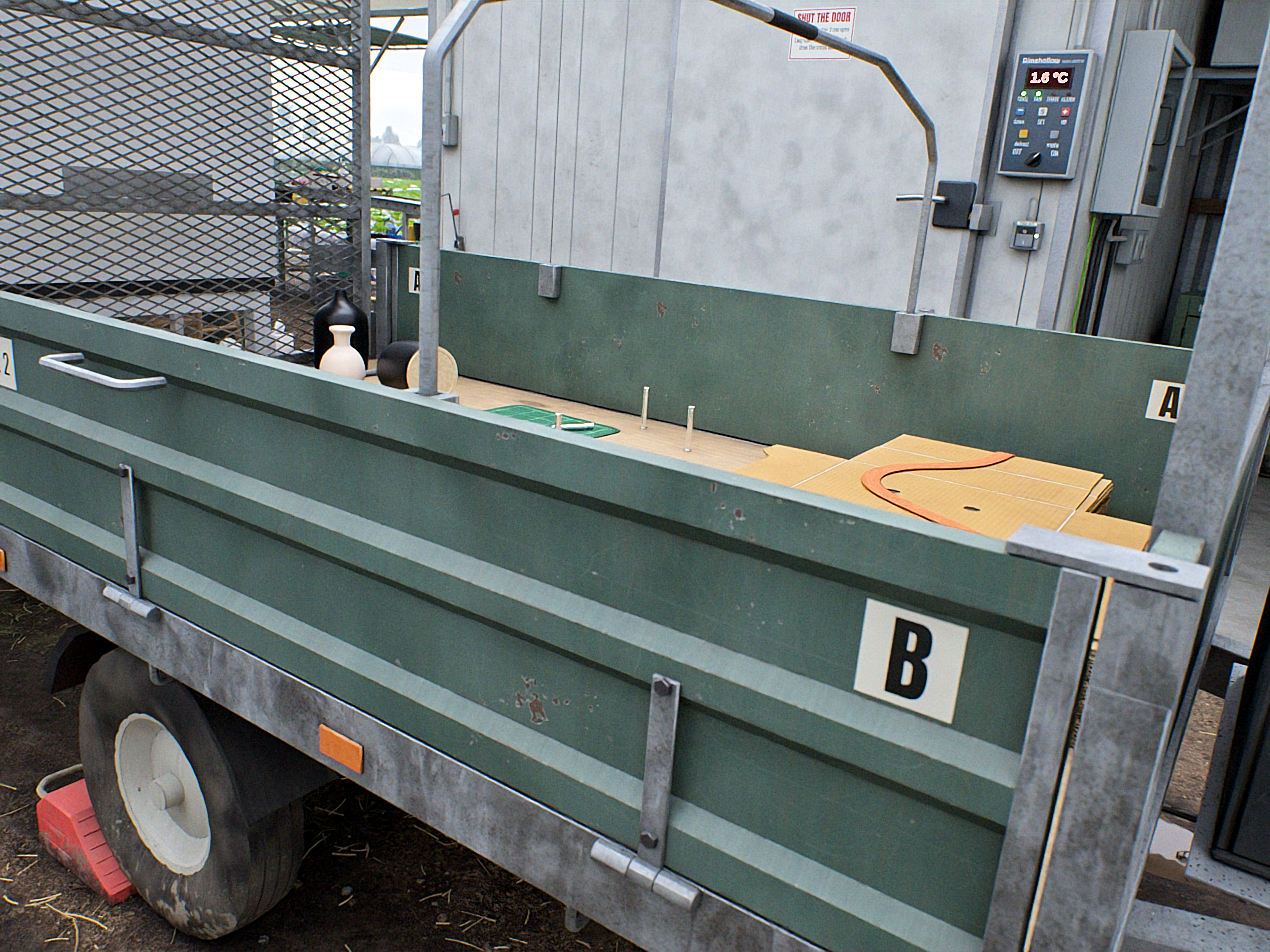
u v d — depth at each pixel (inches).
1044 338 65.13
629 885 29.44
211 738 46.65
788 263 125.72
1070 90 104.23
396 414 31.39
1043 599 20.83
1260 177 21.31
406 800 34.97
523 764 31.10
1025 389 66.44
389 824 62.95
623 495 26.75
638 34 135.88
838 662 24.52
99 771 53.84
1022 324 114.29
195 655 41.48
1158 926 31.27
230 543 39.25
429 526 32.27
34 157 78.08
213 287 85.91
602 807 29.46
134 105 83.30
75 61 72.87
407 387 80.83
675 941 28.80
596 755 29.90
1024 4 107.84
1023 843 22.07
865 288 120.51
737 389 79.16
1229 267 21.95
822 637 24.64
